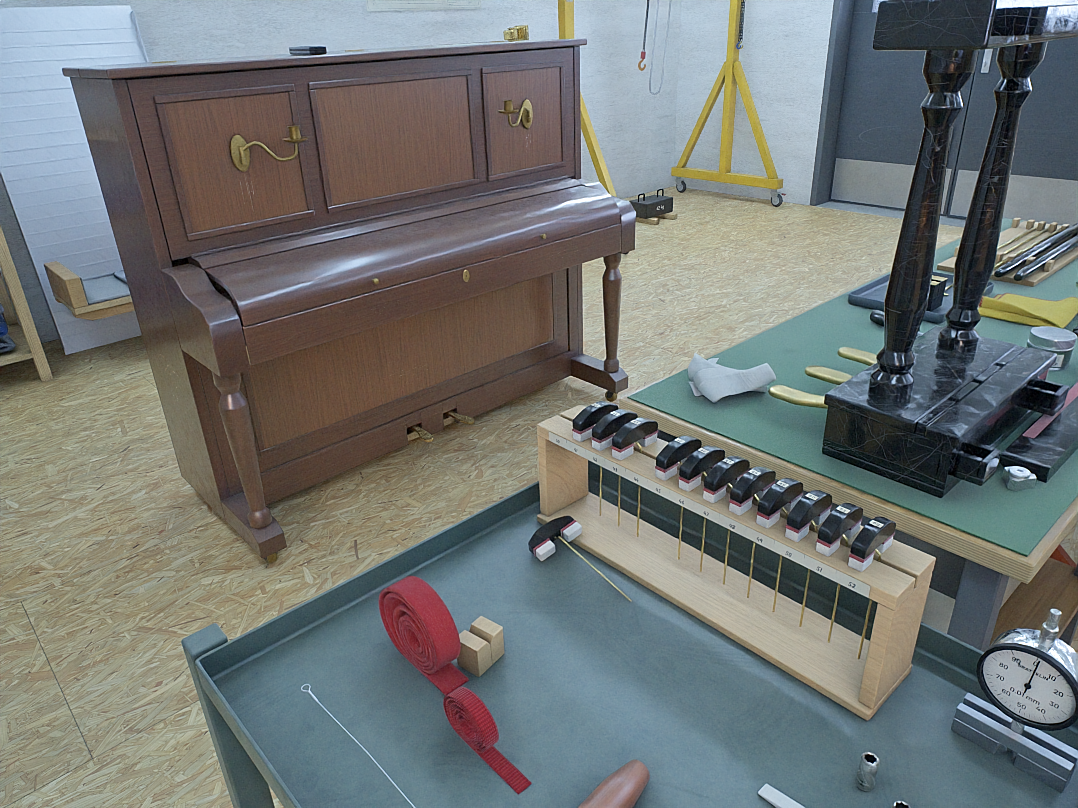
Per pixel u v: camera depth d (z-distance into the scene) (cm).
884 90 533.9
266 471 227.1
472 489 244.8
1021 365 106.2
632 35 585.2
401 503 239.2
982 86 489.4
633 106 609.1
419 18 463.9
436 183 236.2
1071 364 127.4
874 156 553.4
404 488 247.0
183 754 158.5
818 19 534.6
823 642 61.6
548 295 284.2
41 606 202.2
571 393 305.1
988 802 49.6
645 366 325.9
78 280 323.1
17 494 253.3
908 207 90.2
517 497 80.2
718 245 492.5
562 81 256.7
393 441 255.6
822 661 59.8
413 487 247.3
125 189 190.2
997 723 52.3
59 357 362.8
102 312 334.4
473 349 267.5
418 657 60.8
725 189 634.1
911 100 523.1
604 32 565.5
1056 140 469.6
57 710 170.4
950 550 89.4
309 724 57.3
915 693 57.7
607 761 53.4
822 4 529.4
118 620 196.1
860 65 540.4
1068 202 475.1
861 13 528.9
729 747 54.1
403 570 72.4
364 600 69.6
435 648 57.9
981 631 92.0
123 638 190.1
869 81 539.4
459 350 263.4
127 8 361.8
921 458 94.3
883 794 50.4
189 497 247.4
